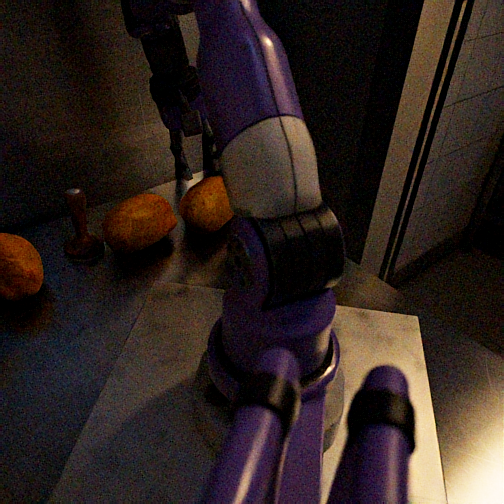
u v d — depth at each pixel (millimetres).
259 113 333
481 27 1457
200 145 923
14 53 638
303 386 406
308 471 361
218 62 337
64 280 670
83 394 527
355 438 174
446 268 2200
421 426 498
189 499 427
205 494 143
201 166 952
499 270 2209
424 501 437
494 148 2006
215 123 350
